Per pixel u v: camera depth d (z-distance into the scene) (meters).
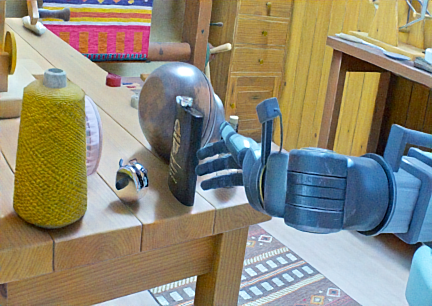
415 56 2.335
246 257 2.287
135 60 2.886
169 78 0.912
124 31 2.781
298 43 3.463
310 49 3.380
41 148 0.651
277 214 0.608
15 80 1.117
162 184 0.887
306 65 3.418
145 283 0.854
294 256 2.365
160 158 0.985
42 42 1.649
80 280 0.771
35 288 0.725
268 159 0.620
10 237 0.658
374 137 2.916
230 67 3.264
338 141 3.237
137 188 0.785
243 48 3.291
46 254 0.671
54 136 0.652
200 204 0.847
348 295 2.152
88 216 0.747
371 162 0.618
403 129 0.634
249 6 3.228
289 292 2.103
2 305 0.678
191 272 0.914
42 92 0.648
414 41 2.589
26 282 0.713
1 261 0.631
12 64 1.005
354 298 2.149
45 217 0.670
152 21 3.230
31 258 0.658
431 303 0.882
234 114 3.404
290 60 3.533
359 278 2.298
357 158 0.610
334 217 0.555
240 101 3.398
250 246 2.377
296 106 3.513
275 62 3.500
